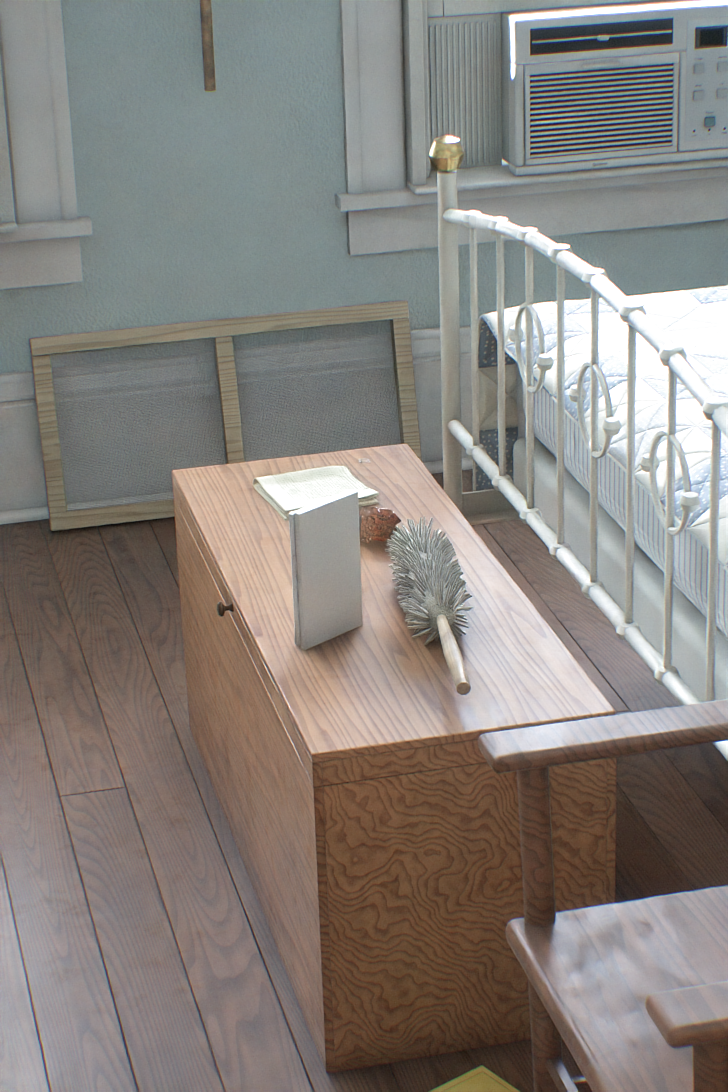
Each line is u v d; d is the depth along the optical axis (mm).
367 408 4807
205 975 3199
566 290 4893
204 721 3693
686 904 2513
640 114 4728
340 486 3595
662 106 4733
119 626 4265
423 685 2973
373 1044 2985
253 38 4546
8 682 4065
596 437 3169
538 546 4549
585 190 4803
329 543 3061
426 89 4667
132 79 4519
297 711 2917
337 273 4760
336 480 3618
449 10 4680
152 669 4096
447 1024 3001
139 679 4059
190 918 3336
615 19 4643
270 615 3186
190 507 3564
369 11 4566
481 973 2985
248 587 3275
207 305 4719
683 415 3251
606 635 4165
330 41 4584
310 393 4816
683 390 3351
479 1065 2989
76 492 4694
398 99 4640
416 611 3059
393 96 4637
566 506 3644
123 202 4602
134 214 4616
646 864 3434
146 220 4626
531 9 4719
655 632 3302
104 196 4589
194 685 3757
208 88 4500
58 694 4014
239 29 4533
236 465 3721
